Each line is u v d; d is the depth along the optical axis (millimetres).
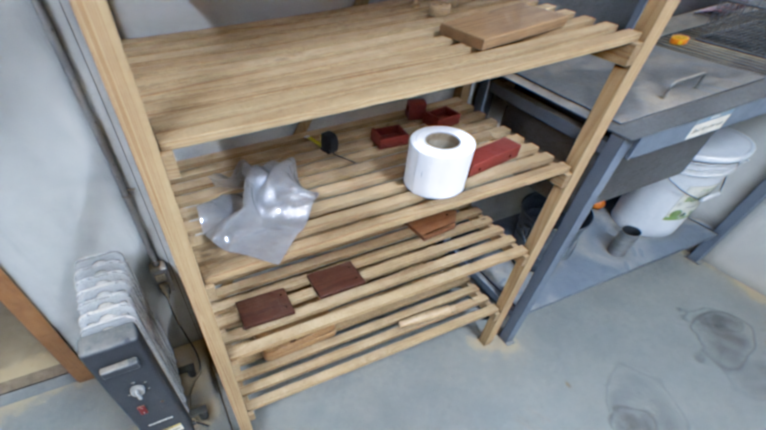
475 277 1713
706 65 1234
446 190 957
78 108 960
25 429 1455
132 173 1116
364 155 1111
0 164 977
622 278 1889
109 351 916
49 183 1046
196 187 1030
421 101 1215
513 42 855
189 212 956
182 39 897
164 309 1504
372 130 1140
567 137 1182
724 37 1372
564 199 1128
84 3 451
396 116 1261
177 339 1645
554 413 1461
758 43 1326
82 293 1022
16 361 1644
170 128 638
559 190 1110
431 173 929
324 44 863
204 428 1446
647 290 1838
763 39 1369
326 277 1192
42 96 919
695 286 1847
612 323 1721
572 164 1053
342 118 1257
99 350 906
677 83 1167
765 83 1153
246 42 865
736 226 1809
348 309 1129
